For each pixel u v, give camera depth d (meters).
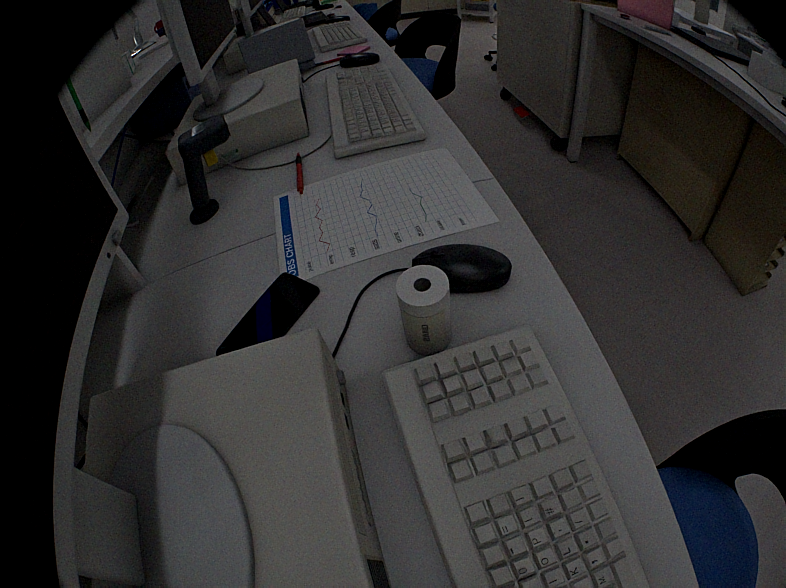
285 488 0.269
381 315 0.458
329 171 0.622
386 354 0.431
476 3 3.540
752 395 1.160
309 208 0.571
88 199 0.199
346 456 0.311
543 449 0.344
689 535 0.464
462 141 0.644
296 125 0.670
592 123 1.764
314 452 0.284
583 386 0.396
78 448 0.379
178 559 0.222
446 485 0.332
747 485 0.991
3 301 0.110
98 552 0.172
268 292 0.484
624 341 1.327
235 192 0.623
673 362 1.267
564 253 1.555
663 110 1.392
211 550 0.230
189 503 0.247
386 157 0.630
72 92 0.313
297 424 0.296
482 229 0.521
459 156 0.618
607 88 1.584
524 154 1.945
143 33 2.976
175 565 0.219
